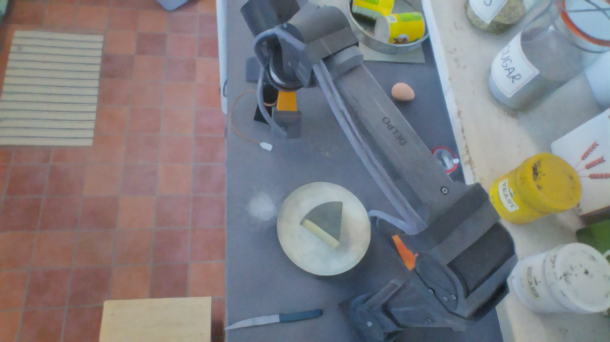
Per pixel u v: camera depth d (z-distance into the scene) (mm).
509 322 453
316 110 907
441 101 978
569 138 521
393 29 945
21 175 1628
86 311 1480
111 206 1641
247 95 892
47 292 1482
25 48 1845
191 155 1785
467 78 581
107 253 1569
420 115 951
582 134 501
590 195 496
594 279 407
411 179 366
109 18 1991
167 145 1784
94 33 1943
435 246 339
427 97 975
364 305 623
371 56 992
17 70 1797
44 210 1591
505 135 553
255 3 439
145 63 1927
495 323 786
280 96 549
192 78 1939
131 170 1713
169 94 1884
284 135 516
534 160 453
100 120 1776
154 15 2044
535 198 439
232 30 954
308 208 807
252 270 747
